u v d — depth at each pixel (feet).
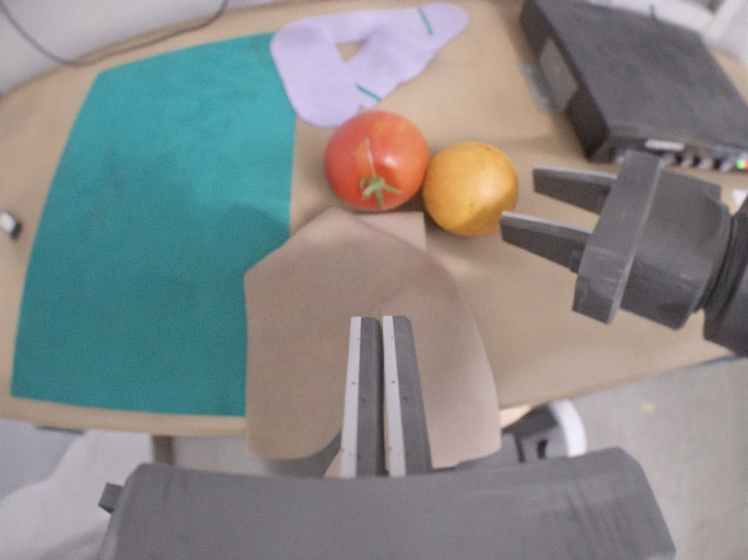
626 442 2.953
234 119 1.045
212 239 0.916
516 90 1.106
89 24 1.112
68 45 1.166
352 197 0.801
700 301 0.467
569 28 1.007
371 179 0.753
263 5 1.267
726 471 2.769
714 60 1.057
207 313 0.854
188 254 0.902
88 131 1.054
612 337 0.849
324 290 0.850
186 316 0.851
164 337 0.833
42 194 0.977
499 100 1.087
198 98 1.081
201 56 1.156
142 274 0.883
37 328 0.826
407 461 0.223
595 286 0.522
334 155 0.775
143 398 0.783
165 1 1.150
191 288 0.873
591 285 0.526
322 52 1.130
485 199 0.740
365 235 0.838
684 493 2.739
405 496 0.169
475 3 1.282
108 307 0.853
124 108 1.082
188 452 2.907
